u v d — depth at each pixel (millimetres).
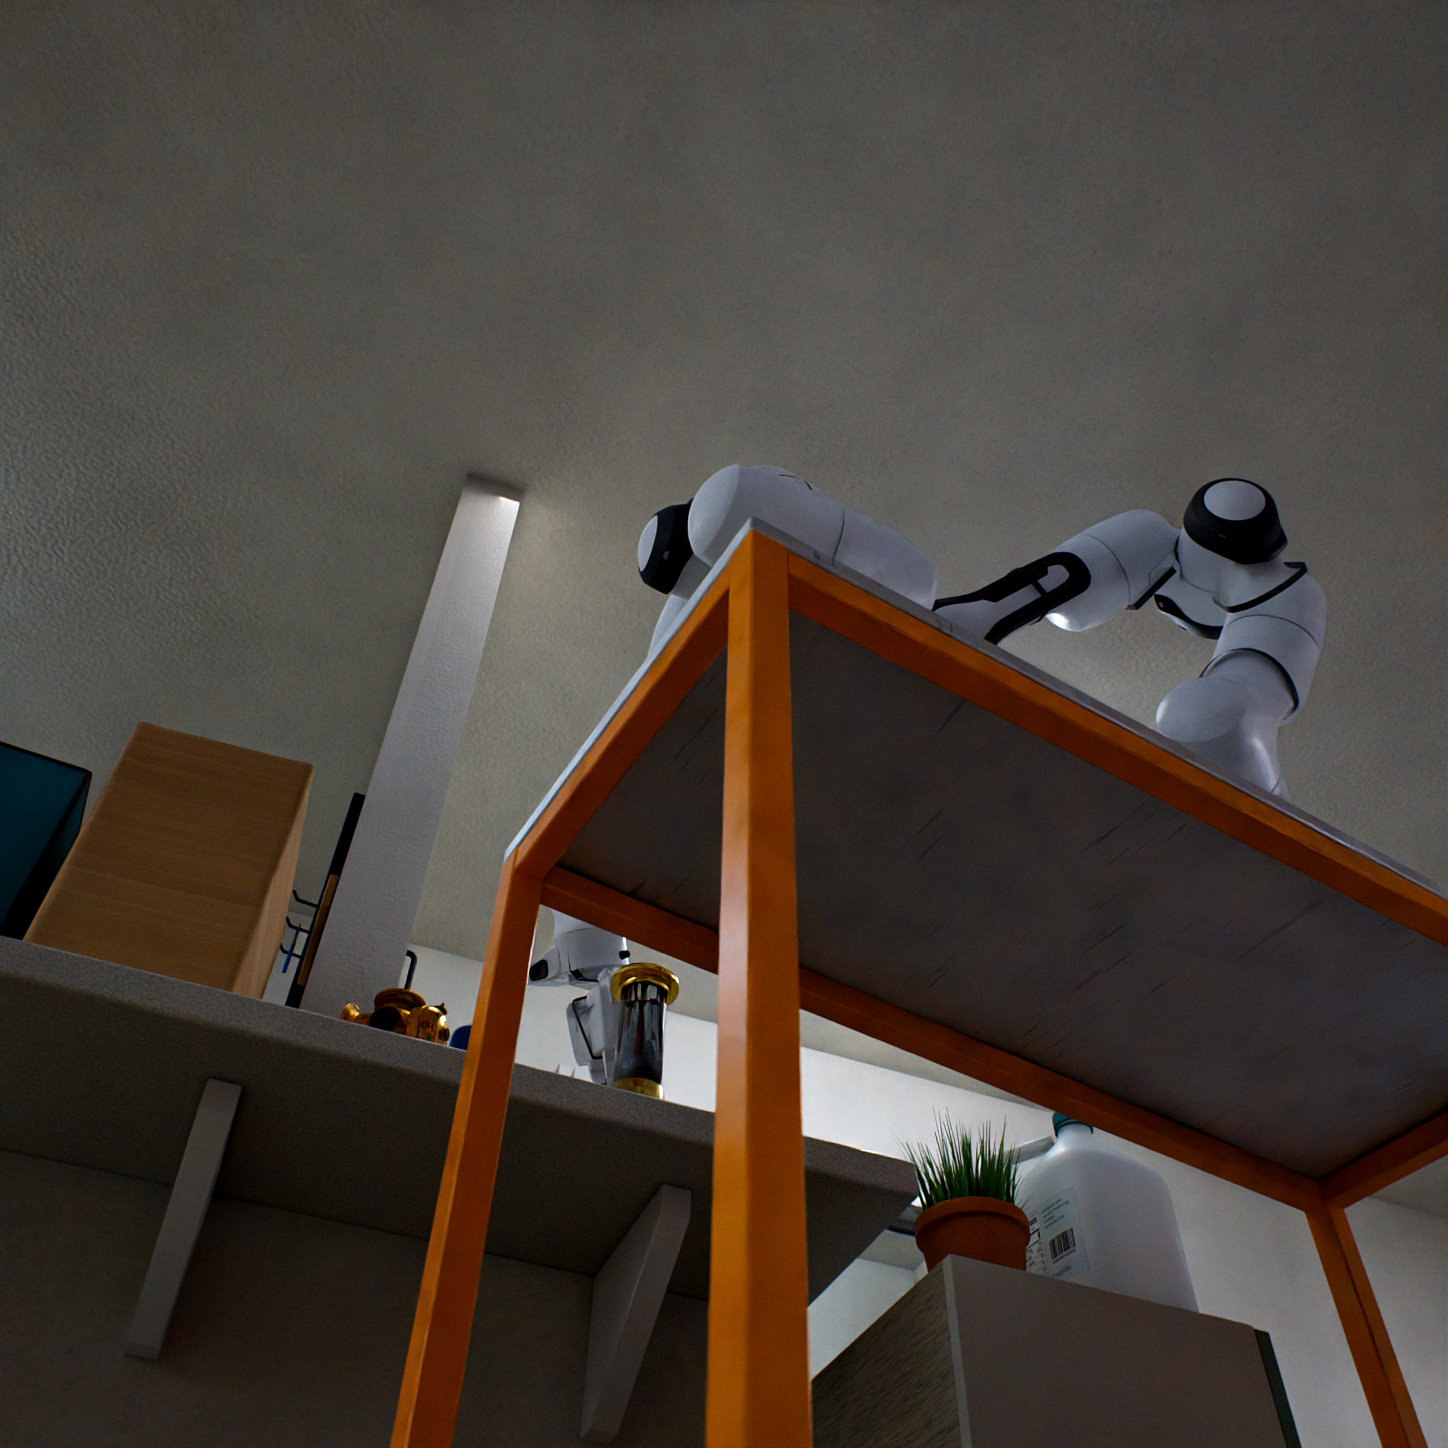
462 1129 858
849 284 2269
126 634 2838
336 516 2620
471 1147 850
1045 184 2146
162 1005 1112
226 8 2014
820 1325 4333
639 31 2016
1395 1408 1163
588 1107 1195
